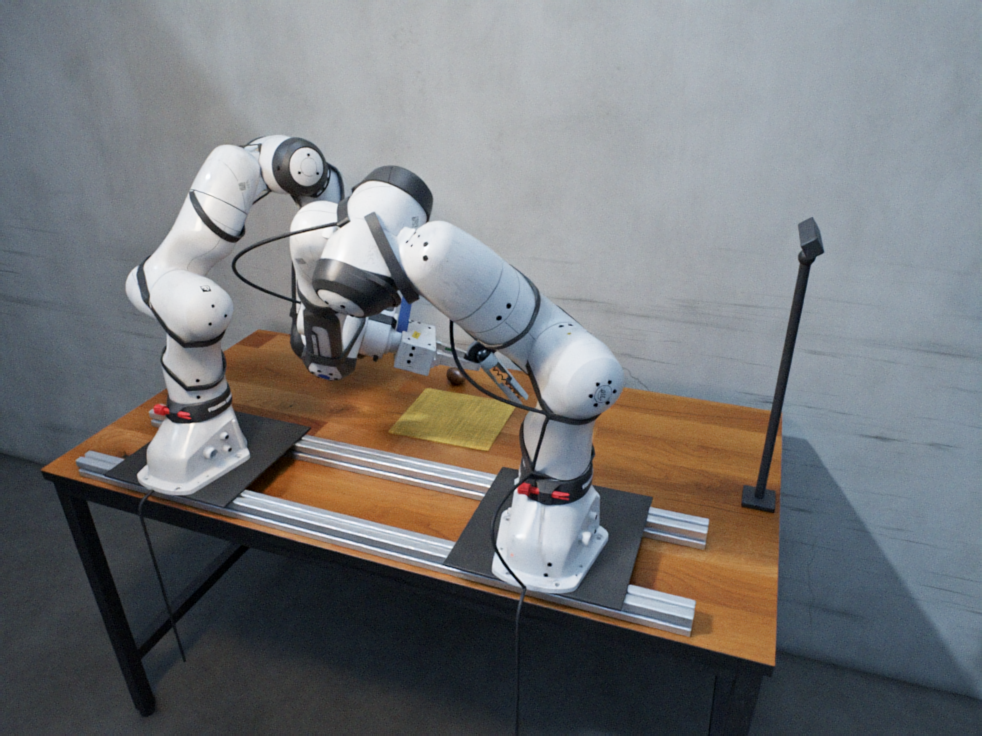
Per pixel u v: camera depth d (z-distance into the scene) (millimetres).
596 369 985
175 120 1959
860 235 1491
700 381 1761
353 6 1651
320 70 1748
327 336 1193
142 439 1614
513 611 1202
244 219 1348
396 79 1692
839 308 1571
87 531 1598
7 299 2544
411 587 1267
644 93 1517
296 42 1738
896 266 1493
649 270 1683
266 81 1812
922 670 1901
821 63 1381
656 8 1439
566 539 1126
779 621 1992
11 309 2560
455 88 1653
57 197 2240
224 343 2263
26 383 2722
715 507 1371
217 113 1903
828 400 1670
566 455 1118
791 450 1757
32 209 2302
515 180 1700
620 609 1088
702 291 1661
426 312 1950
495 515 1075
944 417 1593
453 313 963
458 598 1236
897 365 1580
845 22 1338
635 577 1210
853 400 1649
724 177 1535
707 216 1583
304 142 1329
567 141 1618
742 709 1117
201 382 1365
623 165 1598
